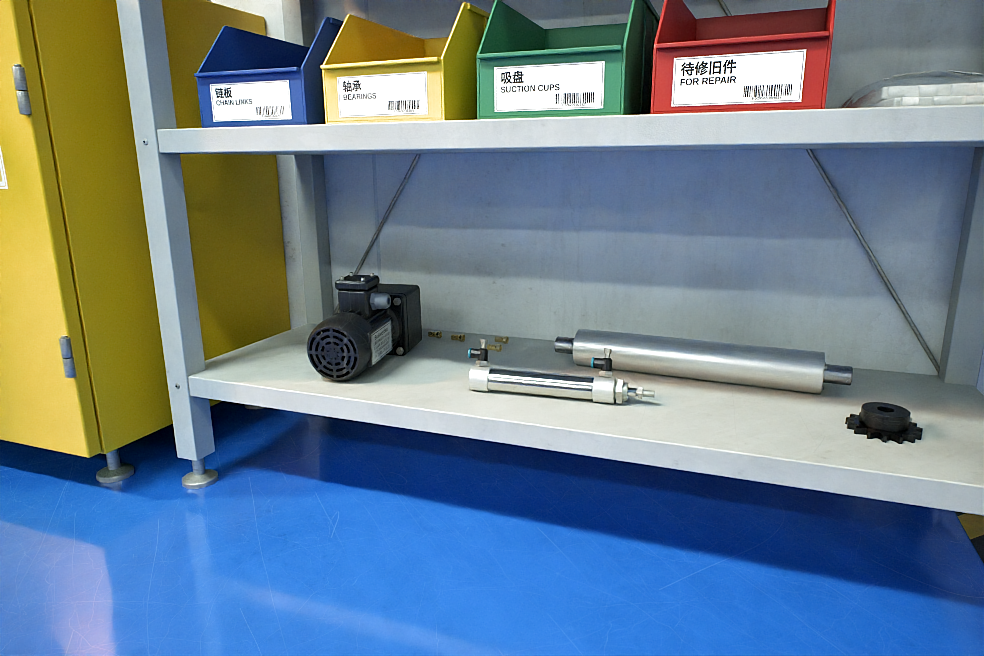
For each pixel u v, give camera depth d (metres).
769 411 0.738
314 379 0.858
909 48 0.790
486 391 0.804
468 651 0.605
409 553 0.757
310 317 1.152
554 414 0.734
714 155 0.894
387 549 0.765
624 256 0.969
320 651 0.607
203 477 0.921
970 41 0.768
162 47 0.796
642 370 0.860
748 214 0.896
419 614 0.655
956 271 0.816
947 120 0.517
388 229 1.098
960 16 0.766
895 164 0.822
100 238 0.845
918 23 0.781
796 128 0.555
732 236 0.909
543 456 1.002
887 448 0.642
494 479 0.931
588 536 0.789
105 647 0.614
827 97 0.832
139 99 0.793
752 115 0.565
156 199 0.819
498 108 0.668
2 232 0.816
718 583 0.700
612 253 0.974
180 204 0.840
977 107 0.509
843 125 0.543
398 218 1.087
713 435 0.675
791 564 0.731
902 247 0.840
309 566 0.734
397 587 0.697
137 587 0.700
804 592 0.684
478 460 0.990
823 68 0.563
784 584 0.697
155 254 0.841
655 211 0.938
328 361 0.883
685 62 0.605
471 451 1.021
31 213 0.789
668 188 0.925
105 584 0.706
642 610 0.659
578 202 0.975
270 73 0.756
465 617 0.651
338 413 0.799
